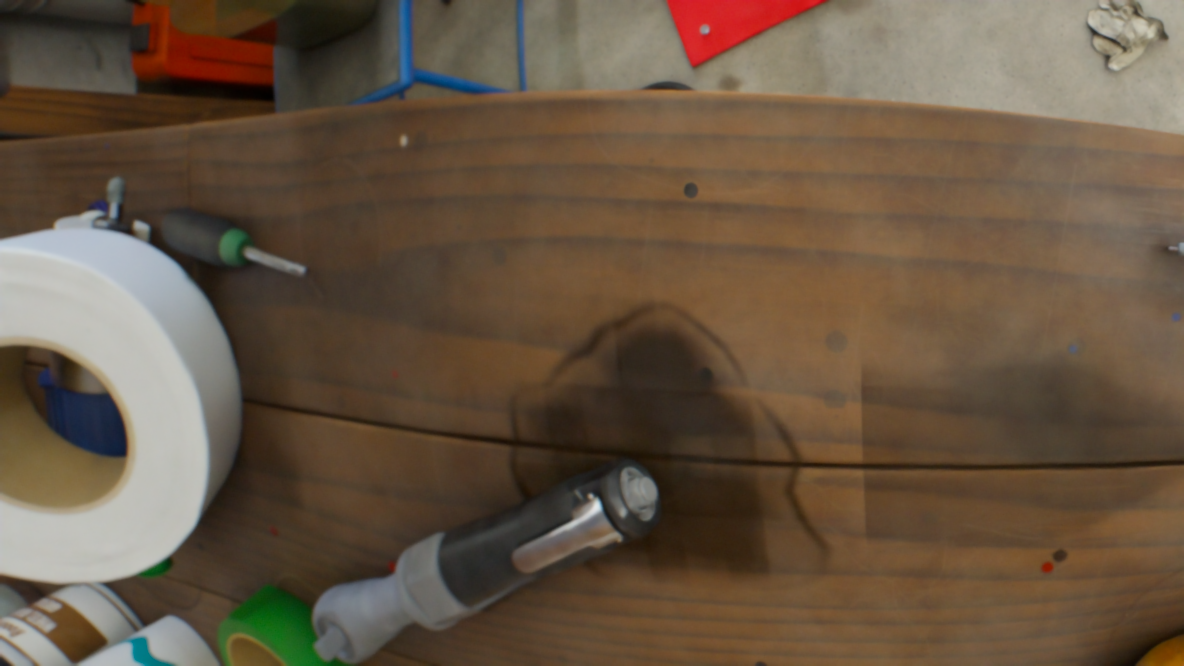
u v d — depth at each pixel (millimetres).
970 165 220
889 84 1039
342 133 128
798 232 206
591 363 189
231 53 337
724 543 218
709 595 221
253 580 121
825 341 217
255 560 122
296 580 136
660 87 893
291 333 128
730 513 217
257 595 115
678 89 901
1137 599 284
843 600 240
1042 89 1124
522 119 162
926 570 248
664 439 203
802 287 211
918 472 239
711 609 222
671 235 191
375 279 146
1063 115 1146
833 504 230
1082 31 1120
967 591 256
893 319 223
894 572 244
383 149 139
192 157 85
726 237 198
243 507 118
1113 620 283
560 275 179
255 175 107
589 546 172
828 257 211
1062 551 265
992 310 234
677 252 193
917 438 235
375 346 150
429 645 173
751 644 231
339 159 129
